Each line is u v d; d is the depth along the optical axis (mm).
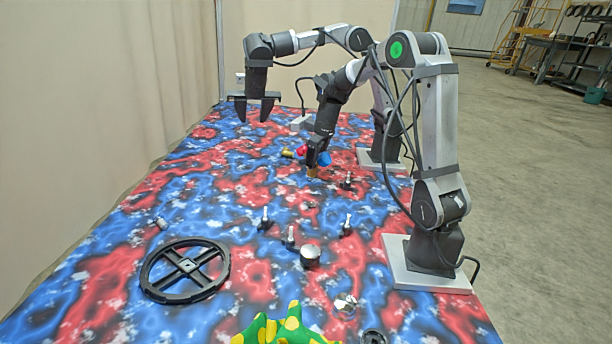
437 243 562
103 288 527
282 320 466
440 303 559
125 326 472
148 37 814
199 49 1192
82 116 602
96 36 629
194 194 794
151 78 852
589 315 1487
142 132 833
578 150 3491
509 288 1590
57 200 561
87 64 611
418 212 562
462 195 568
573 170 2987
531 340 1341
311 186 879
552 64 7694
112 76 685
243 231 685
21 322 465
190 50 1115
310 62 1447
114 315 486
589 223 2192
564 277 1696
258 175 908
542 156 3239
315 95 1516
